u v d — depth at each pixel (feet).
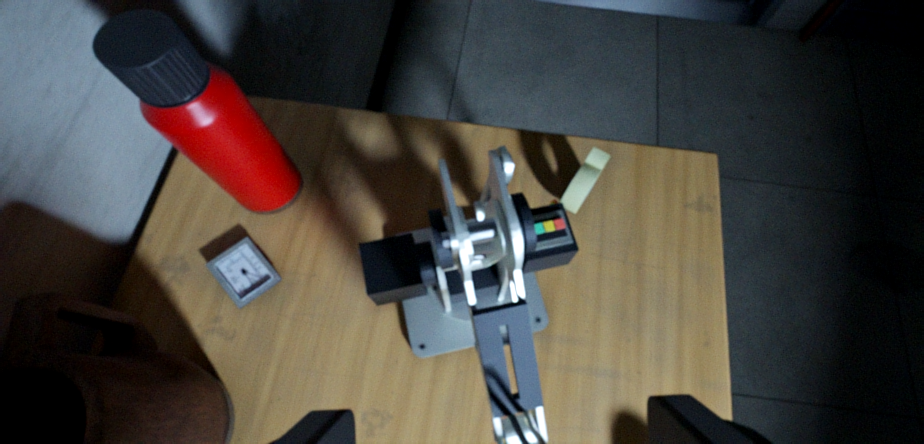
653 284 1.661
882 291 4.133
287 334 1.557
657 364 1.559
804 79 4.985
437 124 1.880
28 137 1.287
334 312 1.589
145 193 1.744
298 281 1.625
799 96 4.899
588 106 4.769
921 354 3.937
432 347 1.521
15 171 1.265
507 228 0.815
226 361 1.520
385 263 1.189
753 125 4.745
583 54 5.017
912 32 5.278
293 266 1.644
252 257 1.626
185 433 1.155
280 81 2.636
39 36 1.278
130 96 1.612
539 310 1.577
